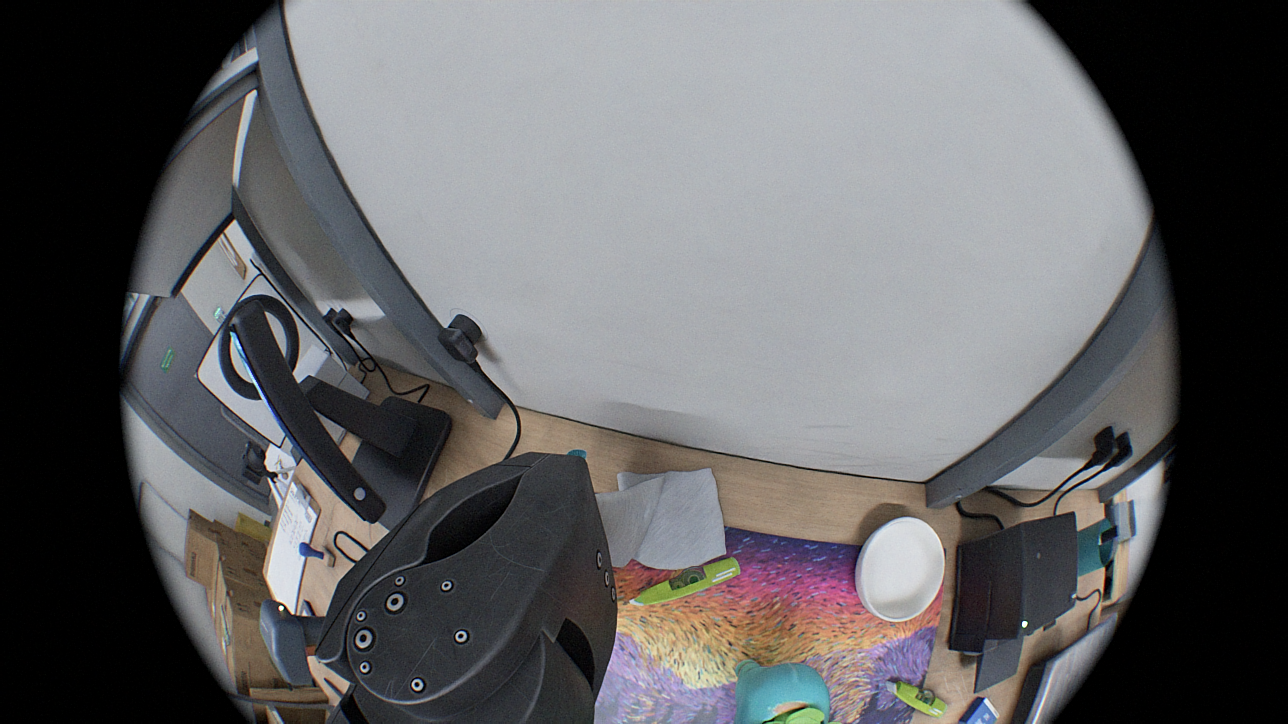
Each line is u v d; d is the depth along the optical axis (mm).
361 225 185
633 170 127
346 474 197
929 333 139
